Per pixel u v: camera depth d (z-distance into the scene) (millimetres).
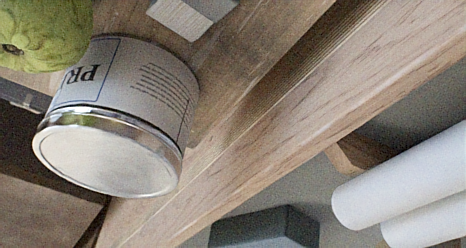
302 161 412
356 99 336
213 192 552
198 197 600
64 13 321
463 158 374
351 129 360
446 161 386
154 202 856
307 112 402
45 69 358
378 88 317
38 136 385
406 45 305
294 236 644
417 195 421
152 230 765
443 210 468
